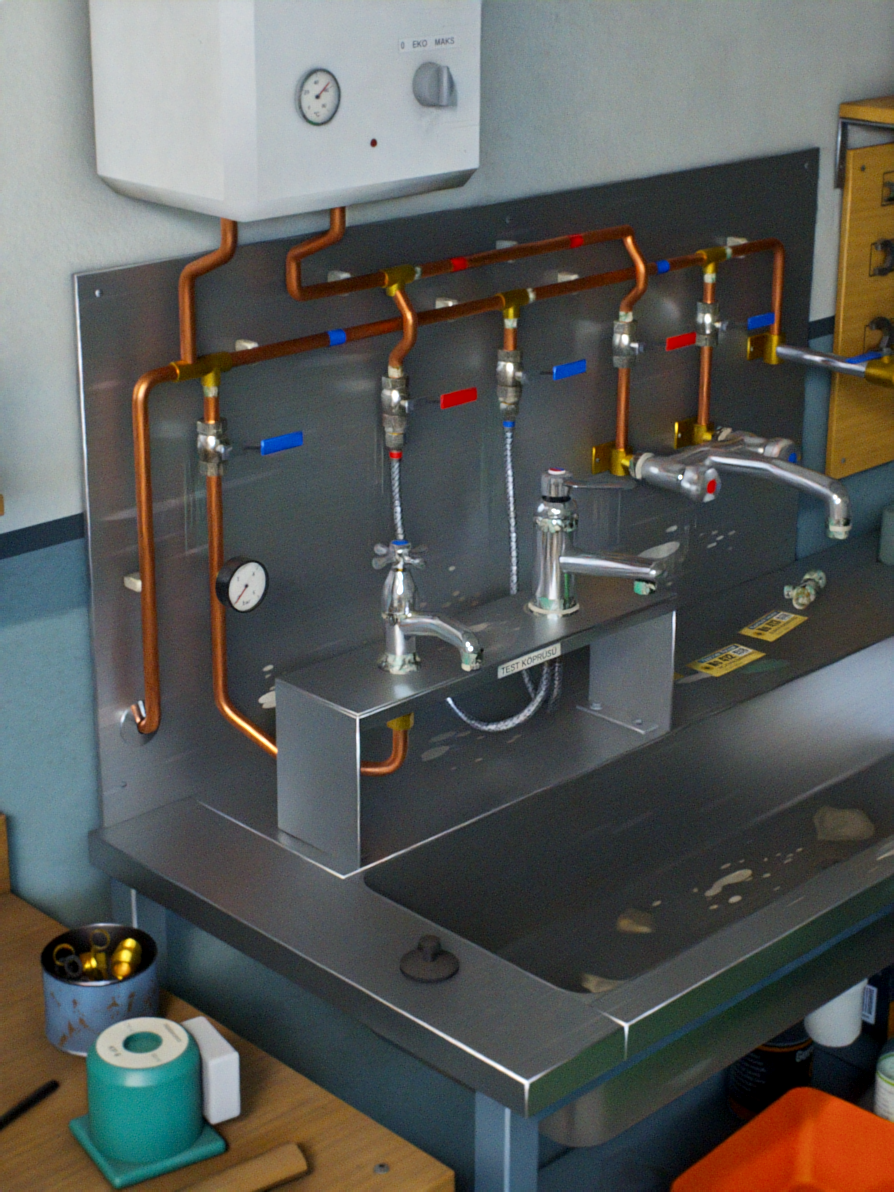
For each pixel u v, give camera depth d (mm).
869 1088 2906
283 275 2088
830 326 2786
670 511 2620
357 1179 1599
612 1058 1763
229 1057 1619
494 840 2142
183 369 1984
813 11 2603
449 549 2352
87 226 1921
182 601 2094
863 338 2824
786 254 2666
